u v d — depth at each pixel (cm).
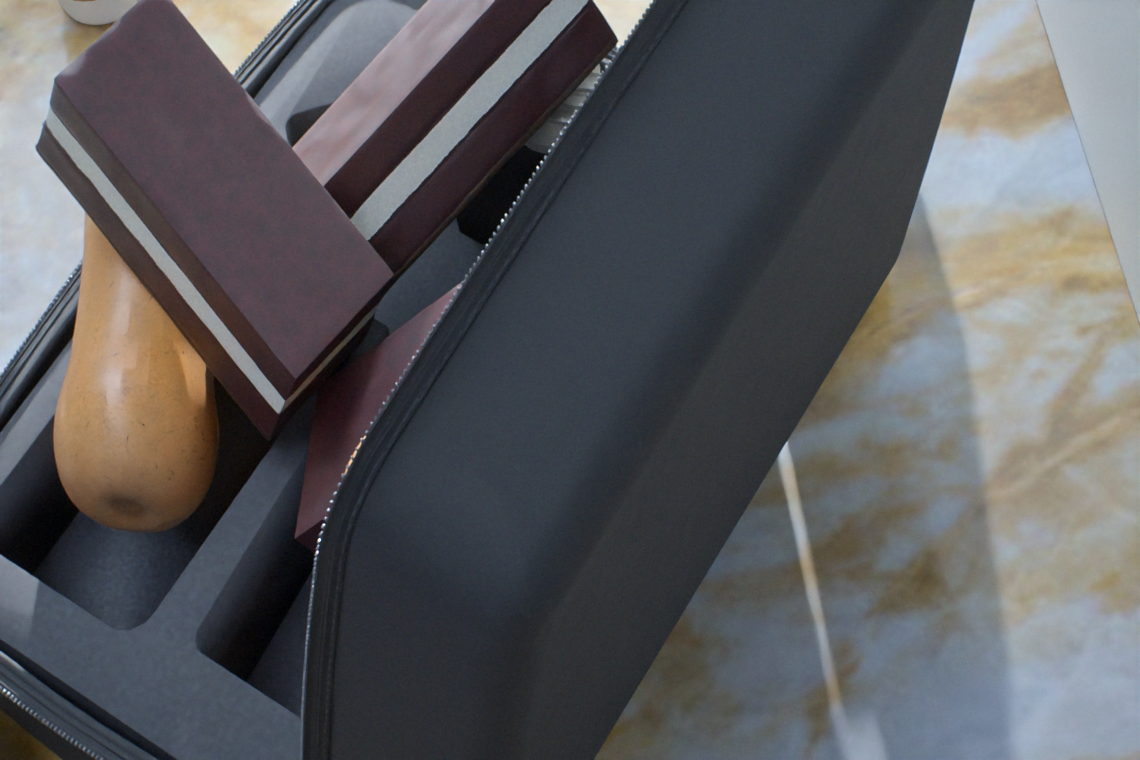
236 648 101.6
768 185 81.5
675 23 82.7
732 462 91.2
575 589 78.4
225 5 123.6
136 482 100.5
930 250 110.9
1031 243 110.4
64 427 101.2
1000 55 115.8
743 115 82.1
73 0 122.9
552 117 105.6
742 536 105.1
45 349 106.4
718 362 81.9
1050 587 102.0
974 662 100.8
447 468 76.9
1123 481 104.0
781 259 83.3
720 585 104.0
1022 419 106.1
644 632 90.9
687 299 79.7
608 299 79.2
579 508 77.3
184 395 101.2
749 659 102.2
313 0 114.3
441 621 77.3
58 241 117.7
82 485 101.1
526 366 78.1
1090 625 100.9
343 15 113.9
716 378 82.7
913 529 104.1
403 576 77.0
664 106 81.6
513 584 76.3
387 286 101.4
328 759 85.6
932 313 109.3
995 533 103.6
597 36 104.3
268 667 103.1
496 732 80.0
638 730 101.3
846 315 98.0
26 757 104.4
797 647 102.2
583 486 77.4
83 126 99.6
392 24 113.3
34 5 125.3
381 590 77.8
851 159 86.0
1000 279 109.7
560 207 79.8
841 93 83.4
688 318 79.6
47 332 107.0
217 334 100.4
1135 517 103.1
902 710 100.2
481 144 104.2
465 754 81.1
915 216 111.9
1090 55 107.9
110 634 99.4
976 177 112.5
